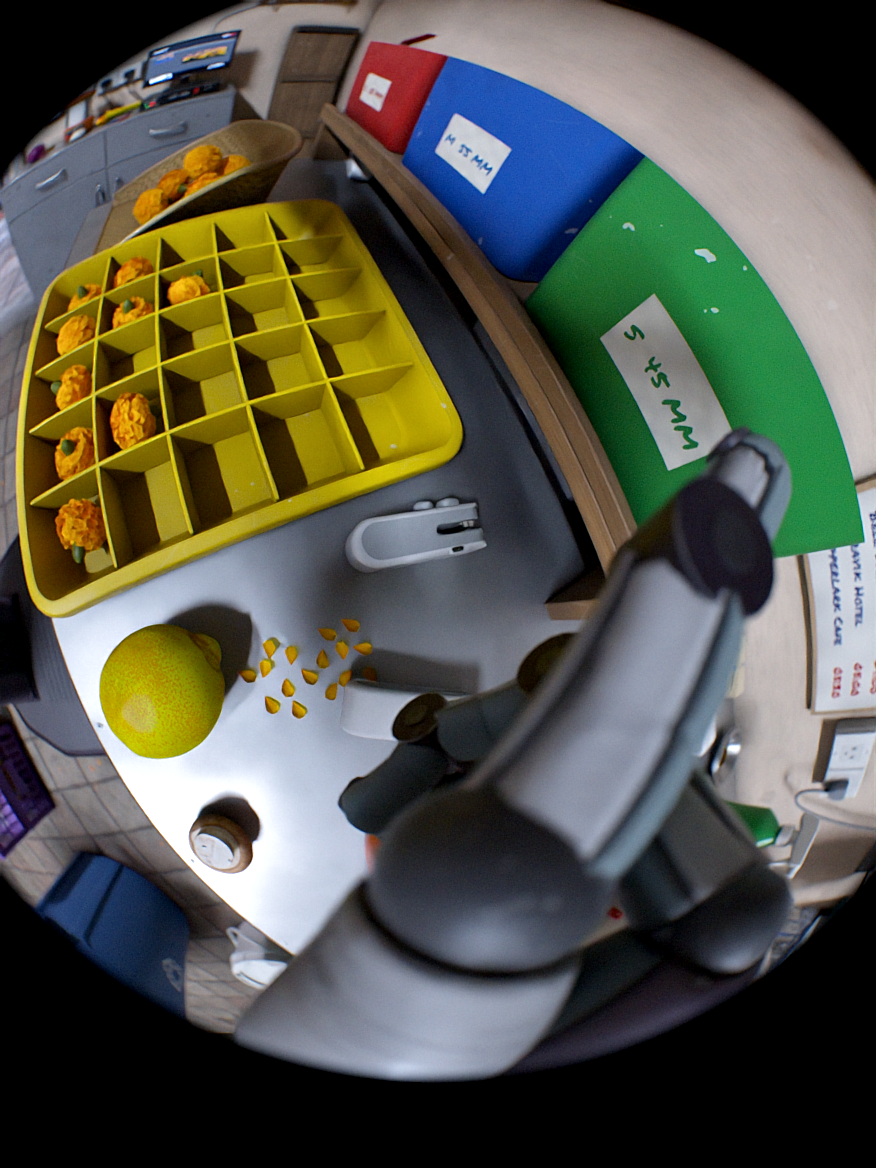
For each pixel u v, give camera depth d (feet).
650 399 0.582
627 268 0.488
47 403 0.510
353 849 0.645
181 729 0.441
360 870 0.629
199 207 0.697
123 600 0.598
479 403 1.074
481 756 0.205
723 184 0.577
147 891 1.335
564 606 0.924
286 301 0.845
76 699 1.521
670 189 0.316
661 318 0.484
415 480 0.937
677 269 0.407
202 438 0.697
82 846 1.248
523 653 0.945
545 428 0.750
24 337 2.072
